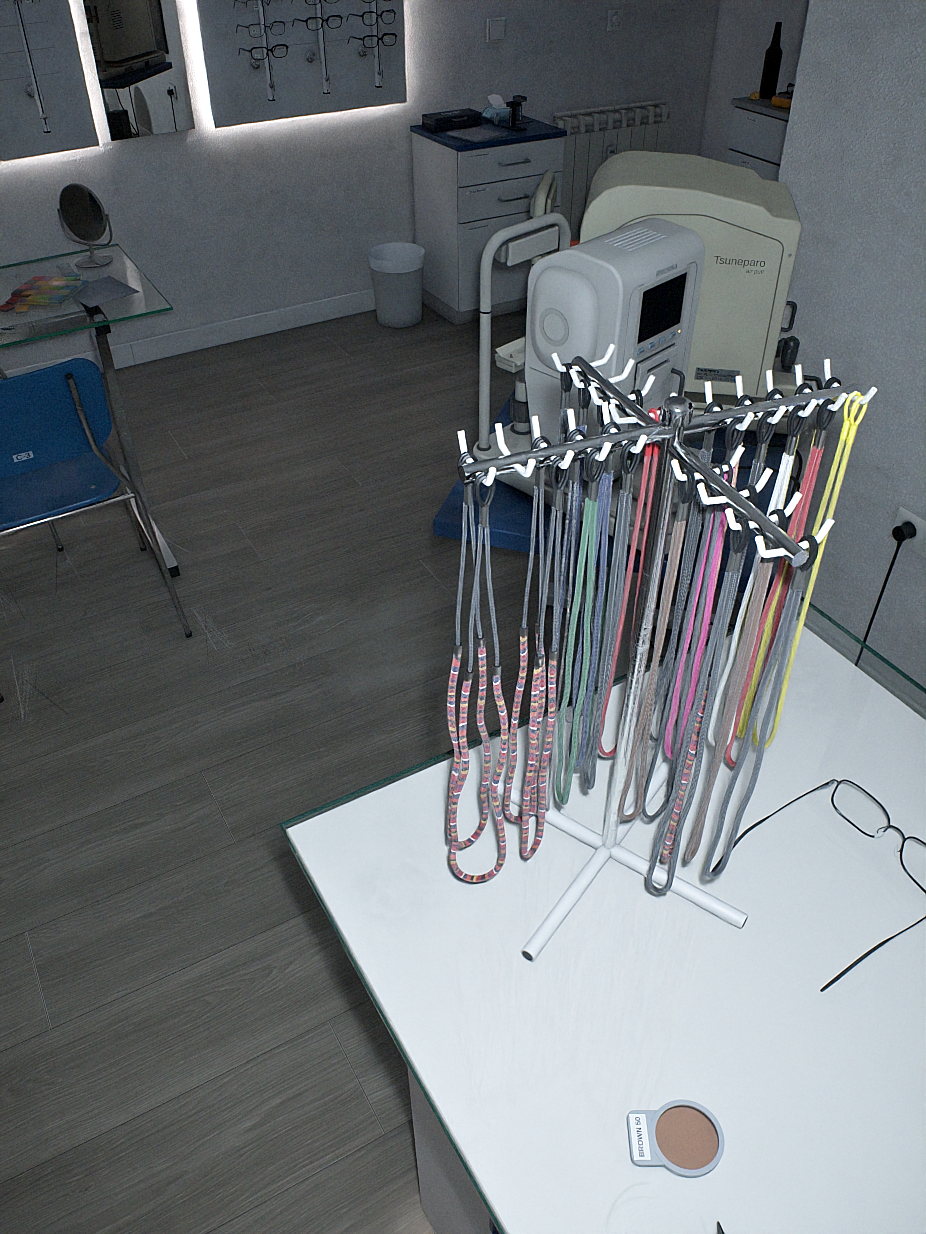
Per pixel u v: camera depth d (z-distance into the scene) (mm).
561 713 650
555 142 3783
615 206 1677
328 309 4147
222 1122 1571
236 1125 1567
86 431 2106
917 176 1755
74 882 1941
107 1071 1636
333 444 3325
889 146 1784
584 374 617
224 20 3222
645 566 602
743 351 1805
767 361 1809
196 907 1896
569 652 610
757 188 1720
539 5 3842
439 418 3465
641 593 616
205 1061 1652
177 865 1975
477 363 3821
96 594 2683
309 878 784
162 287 3740
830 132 1889
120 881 1944
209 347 3970
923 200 1761
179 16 3221
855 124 1832
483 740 665
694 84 4436
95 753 2217
